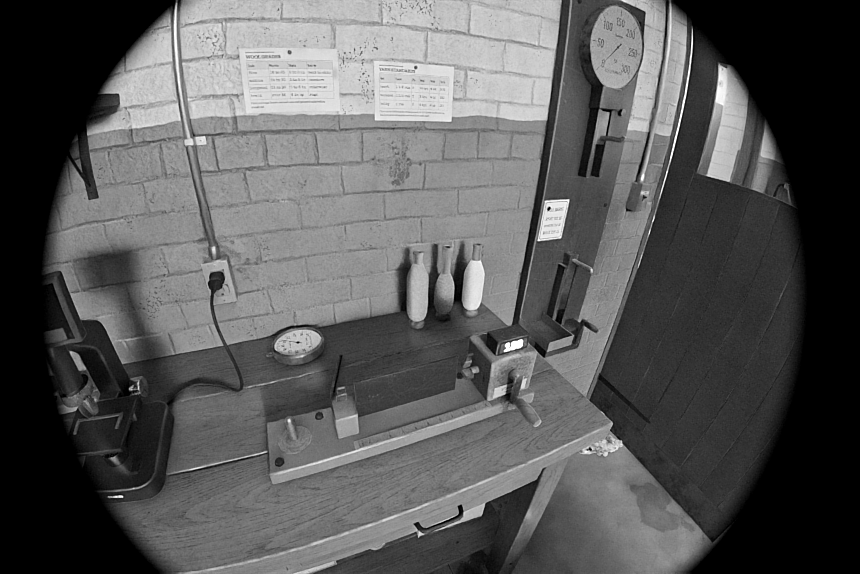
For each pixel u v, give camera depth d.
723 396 1.122
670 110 1.093
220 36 0.566
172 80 0.567
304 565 0.562
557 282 1.177
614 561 1.141
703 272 1.158
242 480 0.538
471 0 0.704
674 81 1.039
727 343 1.096
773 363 0.932
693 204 1.155
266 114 0.667
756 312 0.984
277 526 0.475
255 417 0.661
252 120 0.662
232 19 0.559
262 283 0.832
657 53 0.959
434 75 0.758
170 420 0.607
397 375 0.625
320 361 0.823
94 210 0.605
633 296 1.484
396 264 0.957
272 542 0.453
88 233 0.618
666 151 1.184
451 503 0.551
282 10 0.586
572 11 0.760
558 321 1.284
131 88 0.539
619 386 1.622
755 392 0.999
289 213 0.781
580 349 1.548
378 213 0.867
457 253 1.022
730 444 1.092
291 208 0.778
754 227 0.955
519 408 0.646
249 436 0.619
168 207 0.670
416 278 0.870
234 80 0.614
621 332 1.575
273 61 0.624
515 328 0.671
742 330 1.038
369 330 0.945
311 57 0.648
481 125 0.862
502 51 0.789
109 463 0.470
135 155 0.599
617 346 1.609
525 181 0.997
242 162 0.692
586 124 0.938
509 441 0.633
